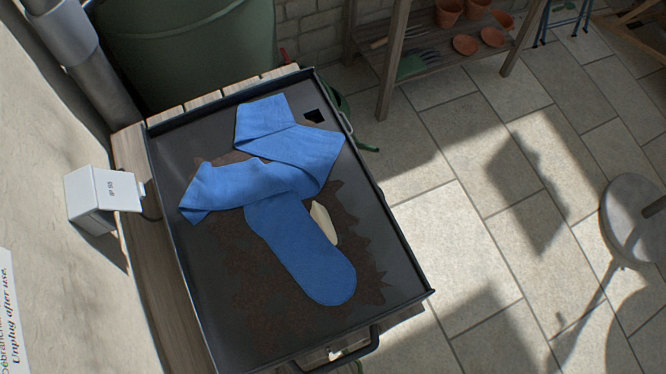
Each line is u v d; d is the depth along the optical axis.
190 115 0.709
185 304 0.697
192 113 0.706
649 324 1.408
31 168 0.477
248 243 0.629
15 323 0.323
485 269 1.531
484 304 1.475
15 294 0.343
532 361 1.378
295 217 0.643
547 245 1.567
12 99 0.466
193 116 0.715
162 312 0.690
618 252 1.542
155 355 0.677
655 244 1.494
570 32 2.089
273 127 0.707
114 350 0.528
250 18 0.906
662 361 1.341
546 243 1.571
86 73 0.684
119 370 0.512
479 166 1.713
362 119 1.804
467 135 1.776
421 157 1.728
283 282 0.603
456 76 1.913
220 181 0.666
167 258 0.731
